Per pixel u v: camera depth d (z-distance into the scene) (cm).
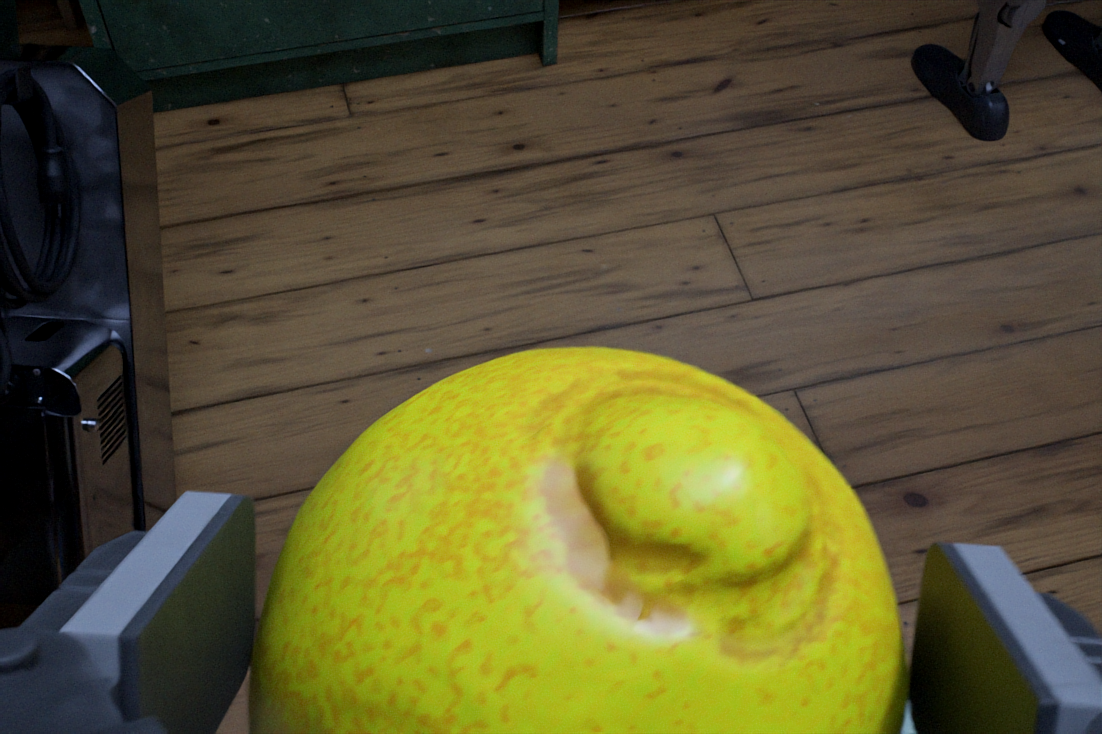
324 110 187.4
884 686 13.0
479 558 12.0
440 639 11.9
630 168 181.6
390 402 156.9
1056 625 12.0
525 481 12.3
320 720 12.7
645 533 11.7
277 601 13.9
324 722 12.6
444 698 11.8
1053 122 189.1
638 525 11.7
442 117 187.0
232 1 170.9
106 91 121.1
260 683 13.9
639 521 11.7
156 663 11.3
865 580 12.9
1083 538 147.6
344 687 12.4
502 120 186.9
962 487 151.4
